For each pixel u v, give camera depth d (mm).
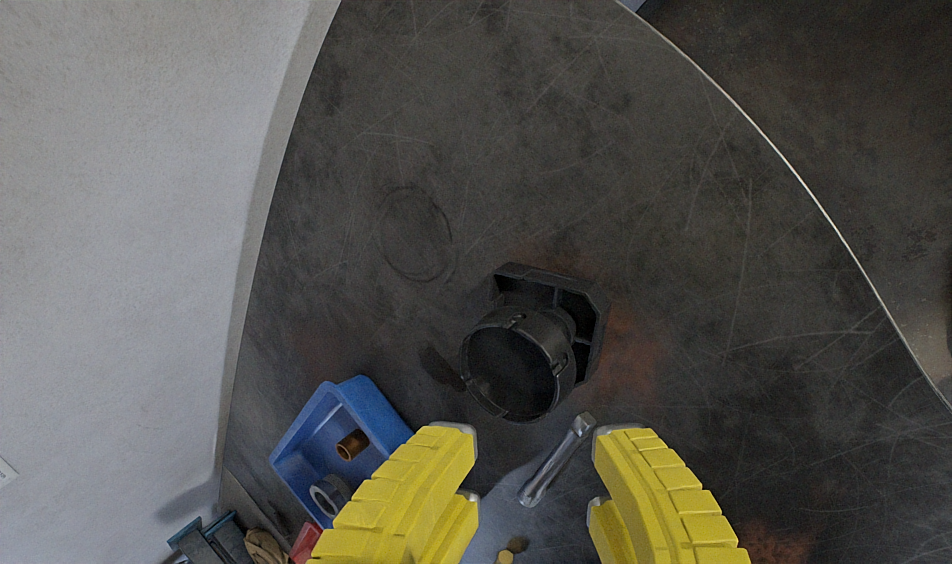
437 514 129
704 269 225
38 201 256
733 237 205
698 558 83
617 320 277
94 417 591
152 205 378
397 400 480
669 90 183
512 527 471
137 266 432
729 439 265
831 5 537
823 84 580
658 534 94
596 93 208
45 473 569
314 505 718
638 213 233
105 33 198
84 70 206
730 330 232
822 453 223
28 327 347
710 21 633
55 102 208
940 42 511
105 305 435
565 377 234
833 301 182
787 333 209
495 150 266
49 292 342
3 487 482
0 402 376
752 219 193
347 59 288
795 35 570
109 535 1068
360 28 265
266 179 484
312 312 495
